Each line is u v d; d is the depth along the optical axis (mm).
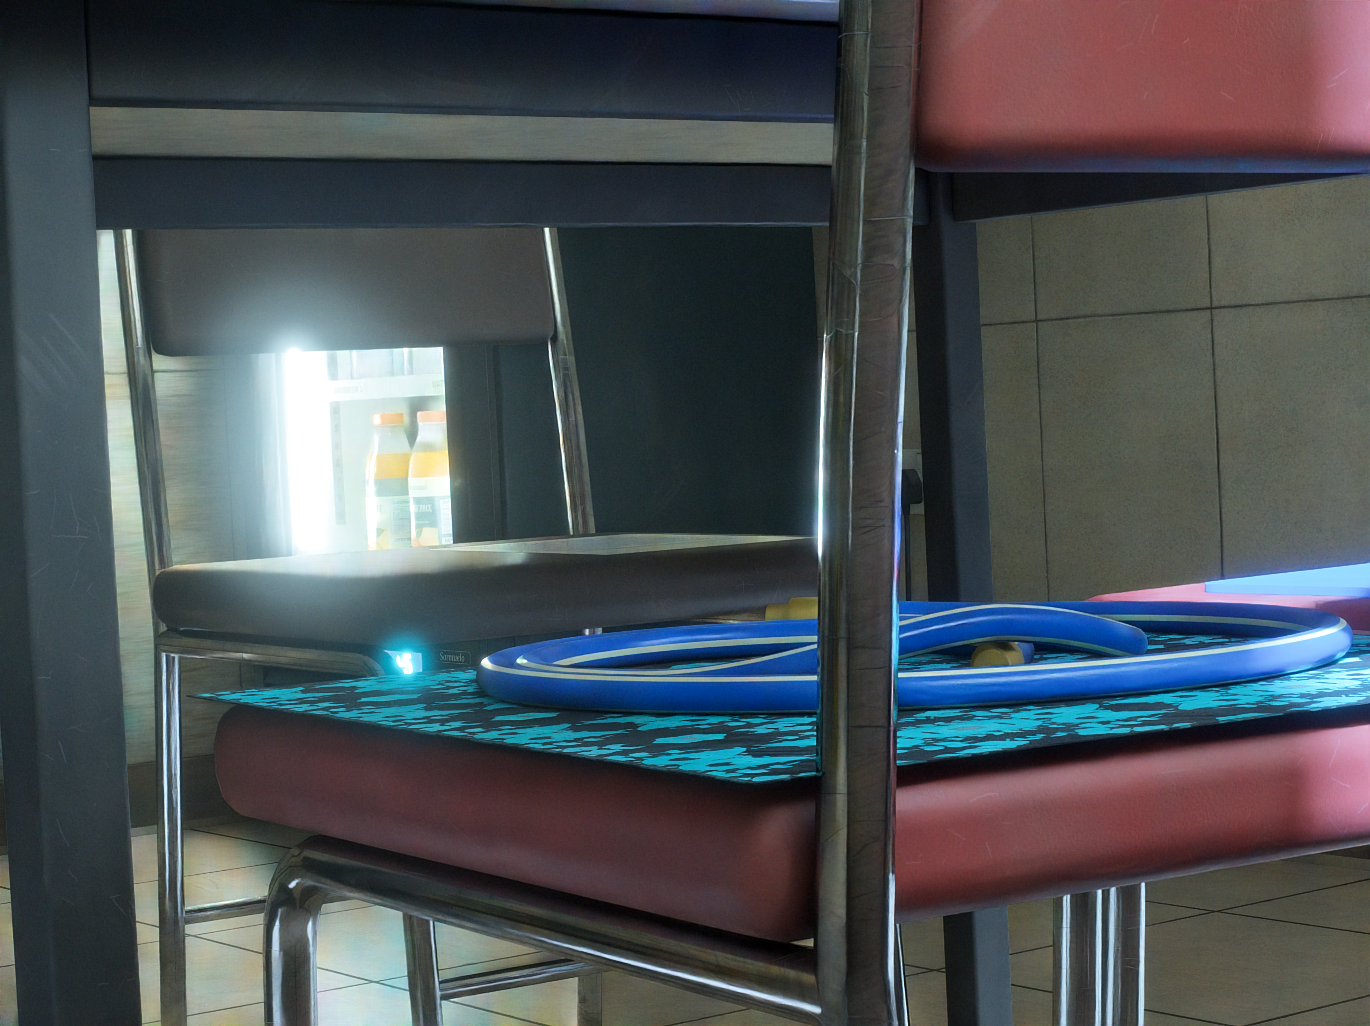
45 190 1033
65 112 1037
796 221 2001
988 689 890
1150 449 3538
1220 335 3434
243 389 4080
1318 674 943
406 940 1846
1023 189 2012
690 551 1966
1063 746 814
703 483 3844
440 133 1665
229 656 2045
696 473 3837
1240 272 3403
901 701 890
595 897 838
